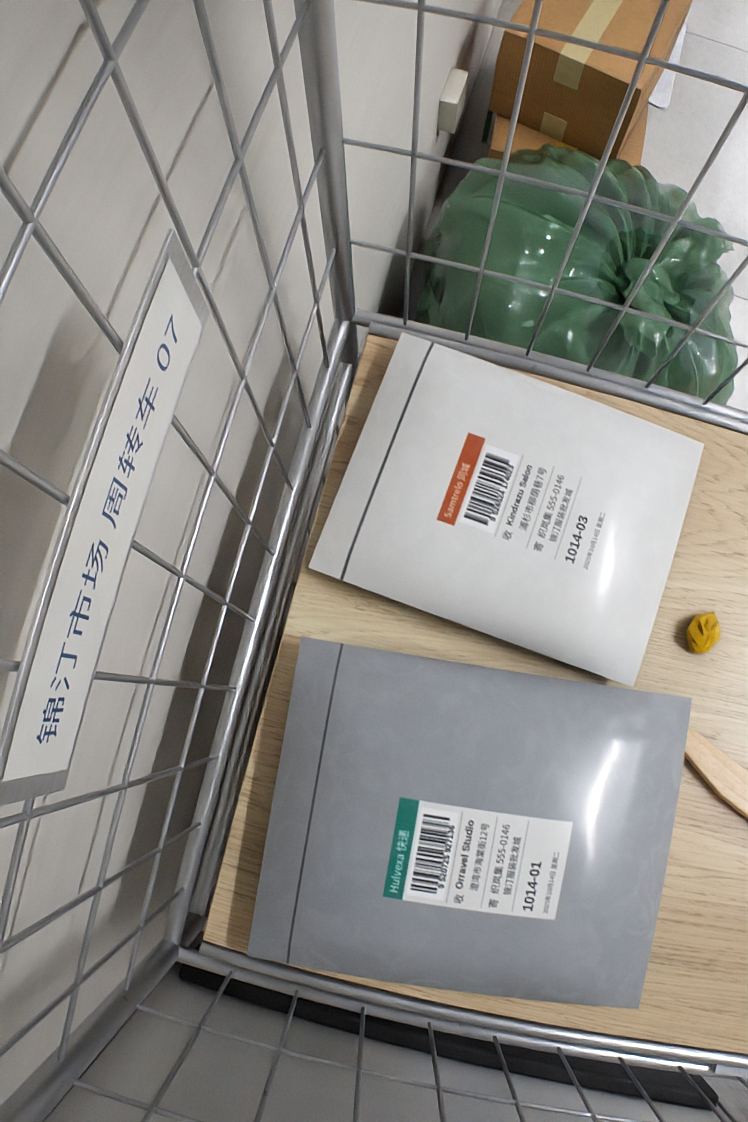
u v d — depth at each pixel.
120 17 0.304
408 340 0.671
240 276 0.592
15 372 0.330
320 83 0.419
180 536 0.643
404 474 0.627
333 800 0.578
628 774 0.579
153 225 0.417
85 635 0.302
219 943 0.613
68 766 0.314
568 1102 1.000
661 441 0.640
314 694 0.608
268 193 0.590
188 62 0.382
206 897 0.737
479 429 0.627
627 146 1.413
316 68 0.407
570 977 0.555
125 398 0.284
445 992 0.604
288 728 0.614
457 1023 0.620
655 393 0.714
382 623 0.657
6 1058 0.516
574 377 0.694
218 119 0.448
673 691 0.644
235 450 0.732
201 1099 0.778
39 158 0.290
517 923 0.552
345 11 0.611
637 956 0.571
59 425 0.386
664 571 0.634
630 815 0.574
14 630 0.398
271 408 0.820
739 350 1.620
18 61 0.252
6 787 0.258
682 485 0.643
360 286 1.113
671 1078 1.089
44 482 0.246
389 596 0.636
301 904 0.572
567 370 0.696
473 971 0.556
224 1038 0.951
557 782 0.570
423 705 0.588
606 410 0.650
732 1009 0.594
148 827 0.792
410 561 0.617
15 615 0.395
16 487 0.361
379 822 0.568
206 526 0.711
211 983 1.095
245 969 0.630
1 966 0.476
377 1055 1.029
